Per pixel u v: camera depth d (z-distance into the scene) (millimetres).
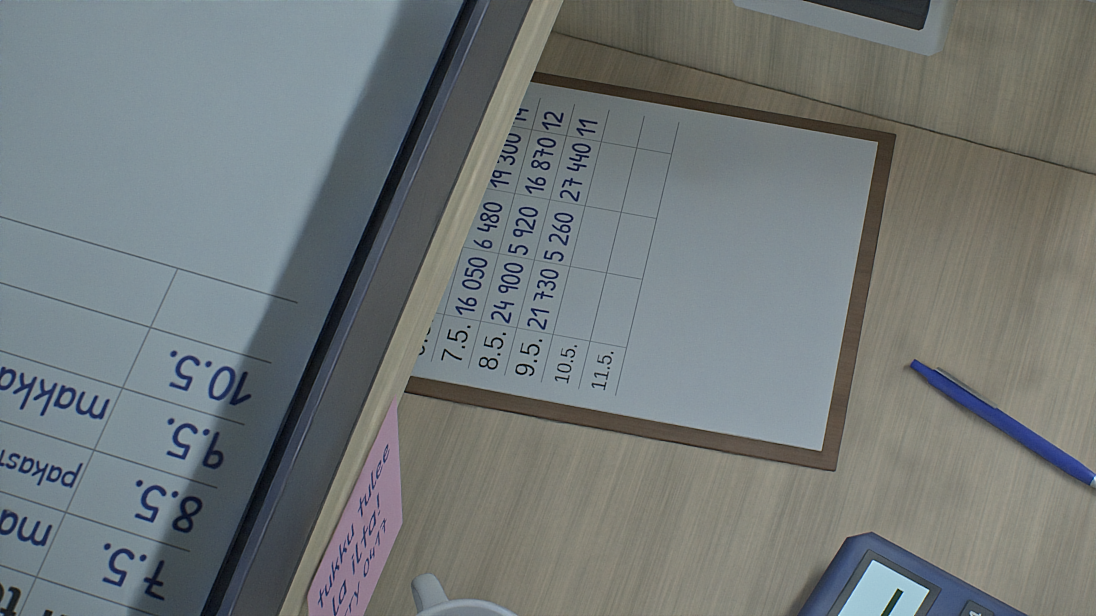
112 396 806
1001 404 1510
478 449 1492
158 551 779
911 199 1583
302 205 843
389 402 822
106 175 849
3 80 868
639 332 1527
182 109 863
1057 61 1519
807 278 1548
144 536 781
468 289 1542
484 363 1516
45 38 878
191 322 820
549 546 1460
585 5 1617
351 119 861
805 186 1581
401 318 831
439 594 1359
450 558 1456
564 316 1533
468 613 1355
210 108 863
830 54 1581
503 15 859
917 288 1550
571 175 1584
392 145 856
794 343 1524
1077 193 1586
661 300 1539
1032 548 1461
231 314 822
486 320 1531
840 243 1560
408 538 1462
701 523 1468
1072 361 1525
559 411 1502
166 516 785
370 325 794
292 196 845
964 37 1528
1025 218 1576
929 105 1592
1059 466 1483
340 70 871
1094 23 1480
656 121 1605
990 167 1595
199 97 865
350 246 836
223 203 844
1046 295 1548
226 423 802
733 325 1530
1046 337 1533
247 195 845
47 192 845
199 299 825
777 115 1610
